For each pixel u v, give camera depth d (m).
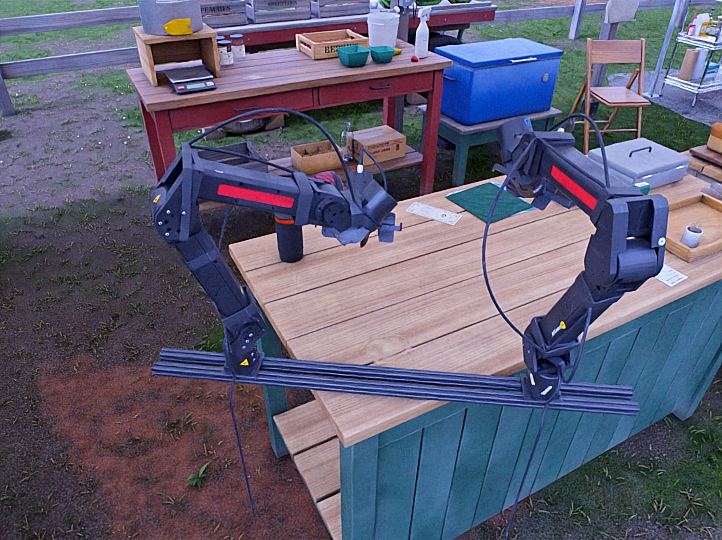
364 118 4.665
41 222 3.188
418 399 1.008
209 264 0.862
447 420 1.161
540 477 1.627
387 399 1.007
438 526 1.450
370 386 1.004
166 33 2.431
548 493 1.783
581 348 0.778
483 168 3.834
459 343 1.133
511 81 3.362
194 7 2.449
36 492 1.756
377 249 1.423
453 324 1.181
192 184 0.760
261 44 4.263
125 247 2.974
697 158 2.097
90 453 1.886
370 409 0.987
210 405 2.075
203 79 2.484
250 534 1.658
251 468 1.851
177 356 1.064
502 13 6.741
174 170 0.823
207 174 0.778
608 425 1.674
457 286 1.294
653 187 1.734
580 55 6.660
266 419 2.024
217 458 1.881
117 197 3.452
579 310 0.800
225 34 3.817
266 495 1.768
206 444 1.928
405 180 3.691
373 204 0.921
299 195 0.855
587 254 0.736
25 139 4.249
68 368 2.220
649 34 7.754
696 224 1.536
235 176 0.800
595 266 0.722
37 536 1.629
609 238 0.686
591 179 0.722
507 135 0.946
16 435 1.940
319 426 1.710
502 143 0.959
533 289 1.287
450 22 4.641
